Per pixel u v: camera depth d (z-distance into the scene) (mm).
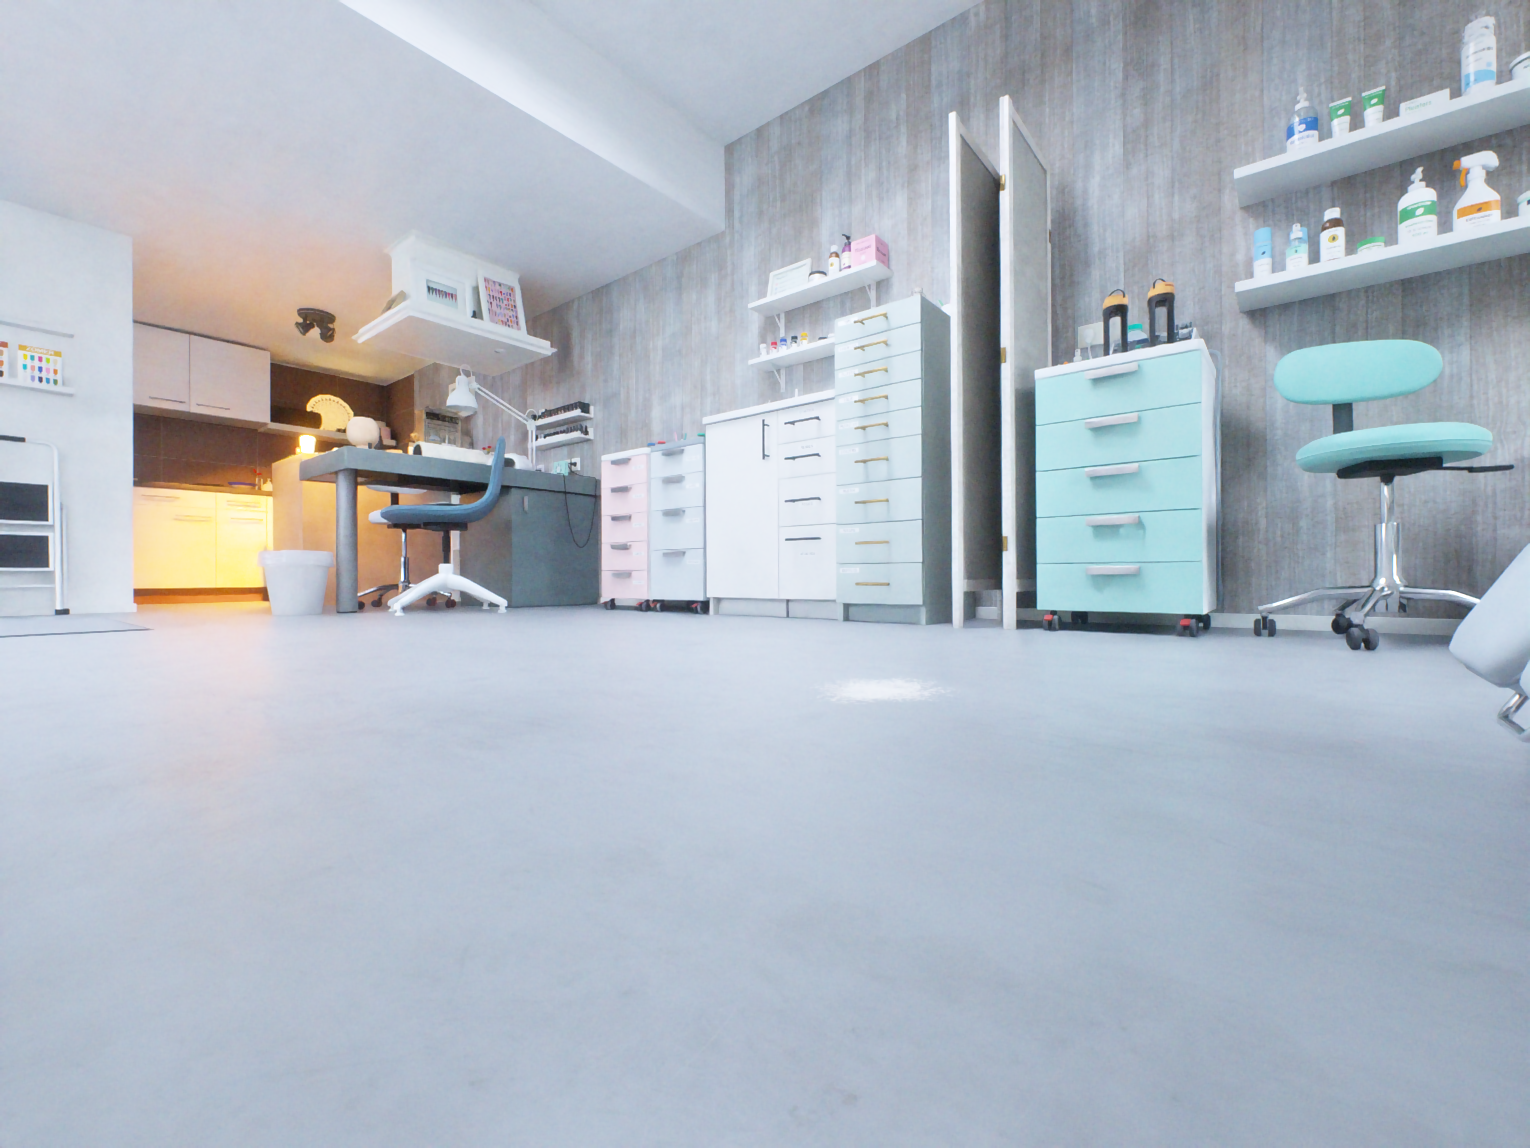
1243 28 2127
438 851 425
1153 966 296
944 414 2452
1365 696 938
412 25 2306
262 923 338
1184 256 2230
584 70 2862
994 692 987
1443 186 1842
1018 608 2567
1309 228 2024
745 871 394
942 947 312
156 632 2192
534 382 4724
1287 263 1938
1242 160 2129
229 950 313
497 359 4097
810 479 2649
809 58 2957
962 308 2217
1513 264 1760
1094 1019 261
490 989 283
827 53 2930
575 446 4414
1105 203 2382
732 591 2915
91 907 355
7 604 3235
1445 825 459
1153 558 1874
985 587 2344
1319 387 1851
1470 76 1719
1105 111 2382
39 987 286
